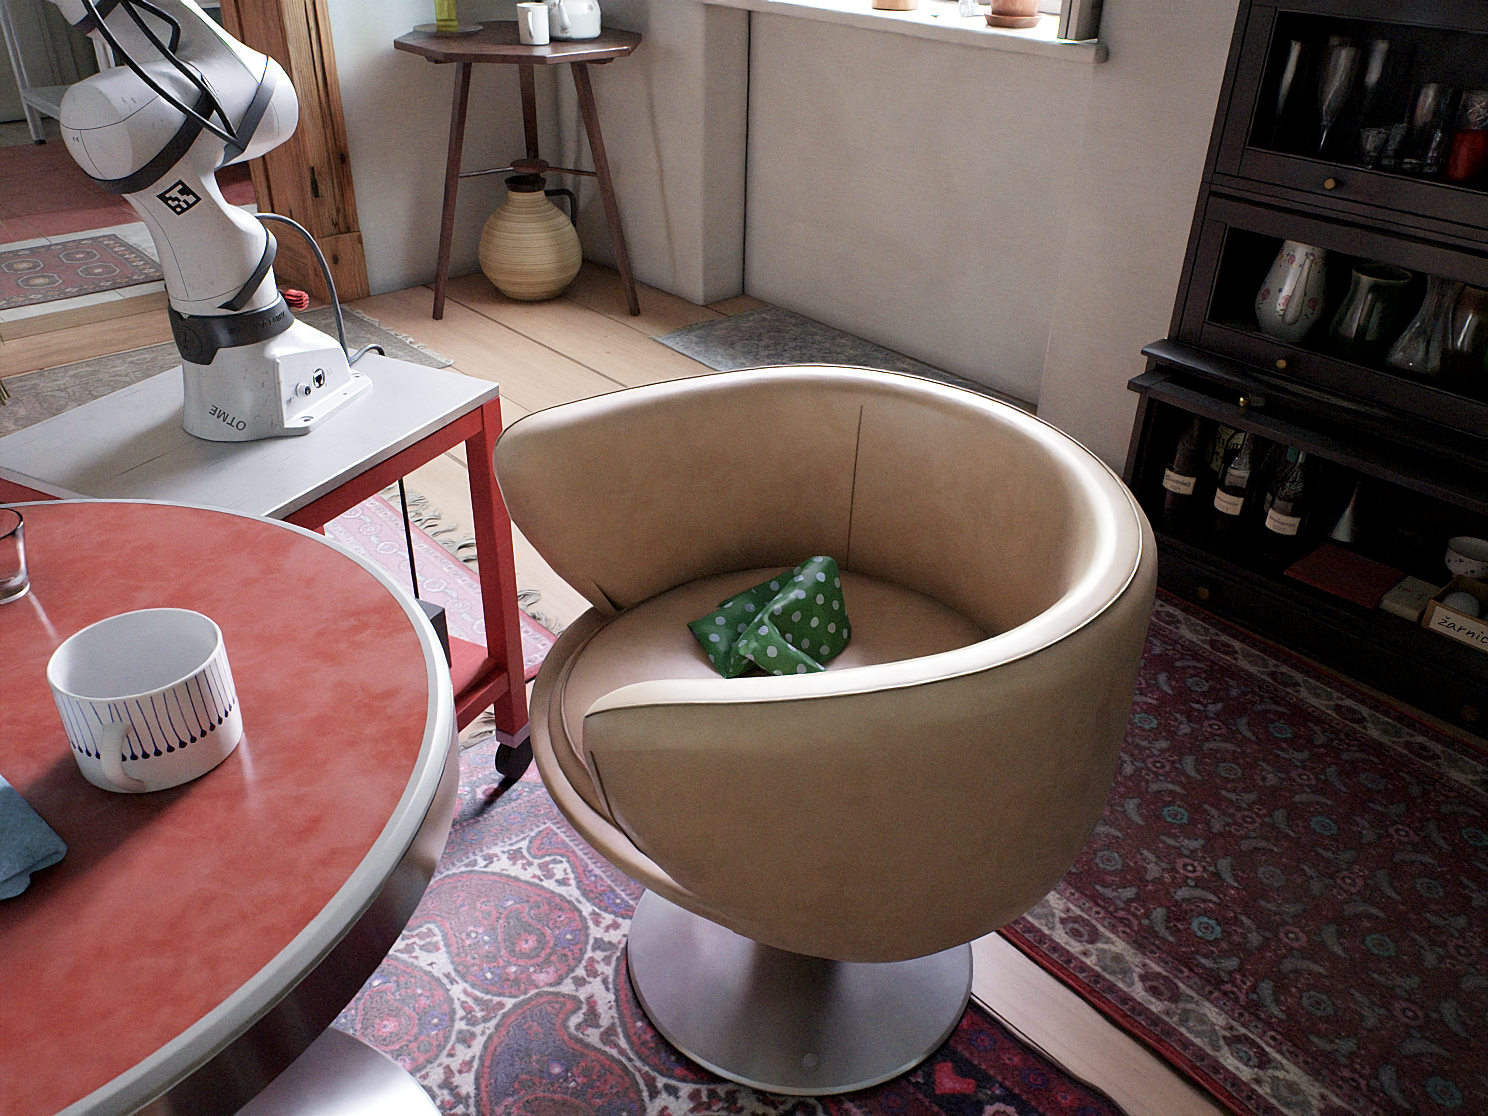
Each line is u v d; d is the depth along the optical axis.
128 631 0.824
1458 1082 1.393
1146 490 2.359
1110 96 2.448
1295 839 1.731
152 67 1.160
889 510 1.470
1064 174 2.790
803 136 3.363
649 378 3.165
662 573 1.482
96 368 3.126
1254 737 1.928
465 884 1.622
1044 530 1.268
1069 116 2.730
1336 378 1.994
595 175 3.409
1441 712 1.986
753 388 1.436
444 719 0.856
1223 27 2.235
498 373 3.171
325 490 1.267
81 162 1.144
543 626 2.160
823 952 1.071
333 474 1.275
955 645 1.384
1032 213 2.890
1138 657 1.080
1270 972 1.523
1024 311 3.003
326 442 1.341
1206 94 2.301
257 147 1.262
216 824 0.757
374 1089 1.324
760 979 1.433
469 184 3.776
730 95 3.420
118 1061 0.610
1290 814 1.776
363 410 1.417
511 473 1.338
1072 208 2.601
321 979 0.685
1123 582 1.049
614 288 3.788
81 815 0.761
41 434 1.342
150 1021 0.631
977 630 1.419
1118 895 1.631
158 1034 0.624
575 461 1.363
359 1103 1.298
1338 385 1.996
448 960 1.511
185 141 1.165
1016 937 1.567
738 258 3.694
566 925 1.565
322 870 0.725
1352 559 2.188
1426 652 1.977
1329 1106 1.359
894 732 0.923
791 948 1.075
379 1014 1.440
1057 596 1.211
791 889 1.002
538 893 1.611
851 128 3.223
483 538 1.587
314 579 1.006
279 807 0.771
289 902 0.703
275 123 1.262
